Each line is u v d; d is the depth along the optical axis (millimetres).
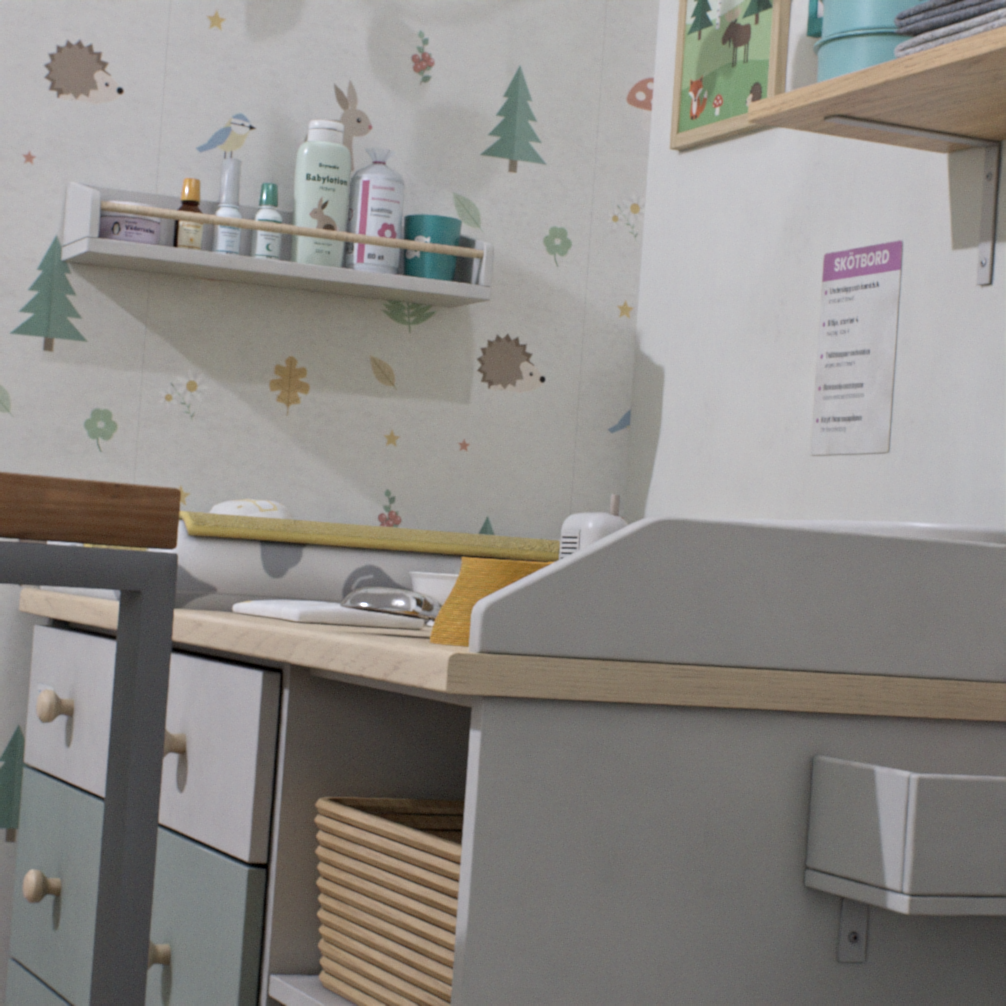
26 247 2620
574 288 2882
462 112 2824
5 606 2612
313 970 1877
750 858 1596
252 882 1871
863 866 1547
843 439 2463
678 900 1575
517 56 2852
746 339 2666
